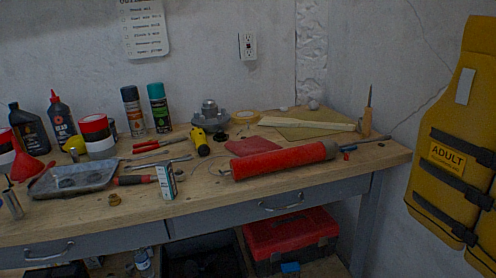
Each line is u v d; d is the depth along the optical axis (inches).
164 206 23.93
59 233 22.05
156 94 37.67
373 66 36.51
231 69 43.93
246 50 41.45
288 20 43.24
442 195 24.27
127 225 23.60
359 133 35.87
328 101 50.18
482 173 19.86
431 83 27.69
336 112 44.58
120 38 37.60
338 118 41.52
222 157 32.09
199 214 27.91
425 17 26.55
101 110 40.81
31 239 21.49
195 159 32.10
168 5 37.65
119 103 41.19
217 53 42.31
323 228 43.06
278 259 41.65
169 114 40.34
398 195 35.86
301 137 35.71
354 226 48.39
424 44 27.52
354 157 29.80
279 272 43.78
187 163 31.29
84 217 22.86
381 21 33.16
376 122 38.07
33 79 36.13
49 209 24.13
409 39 29.41
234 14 40.65
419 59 28.63
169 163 23.76
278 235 42.37
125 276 44.39
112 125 37.73
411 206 28.40
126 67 39.42
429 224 26.47
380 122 37.22
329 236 43.65
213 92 44.63
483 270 20.25
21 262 24.39
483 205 19.54
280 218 46.06
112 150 34.25
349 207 49.14
